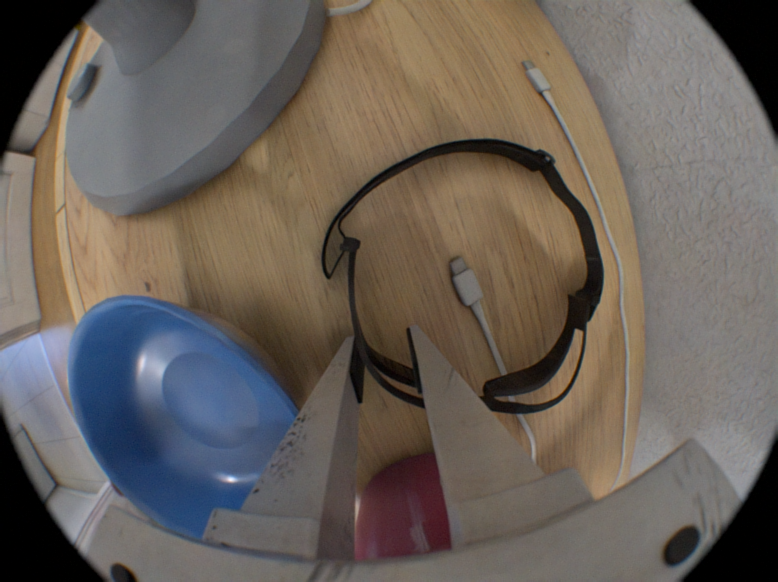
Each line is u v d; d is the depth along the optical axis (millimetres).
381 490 152
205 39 96
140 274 137
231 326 118
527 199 169
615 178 179
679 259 157
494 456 60
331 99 144
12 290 482
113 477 89
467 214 164
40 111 408
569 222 176
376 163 153
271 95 122
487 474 55
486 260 169
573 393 195
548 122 165
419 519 112
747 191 72
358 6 128
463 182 161
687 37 54
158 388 139
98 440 91
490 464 58
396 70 147
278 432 151
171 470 130
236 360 145
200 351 143
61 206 116
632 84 132
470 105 156
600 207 175
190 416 146
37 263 708
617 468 229
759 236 70
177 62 95
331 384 106
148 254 137
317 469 65
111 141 98
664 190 151
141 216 133
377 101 148
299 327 157
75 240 122
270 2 103
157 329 130
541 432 194
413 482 145
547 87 156
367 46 142
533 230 172
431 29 145
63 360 804
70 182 114
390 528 113
